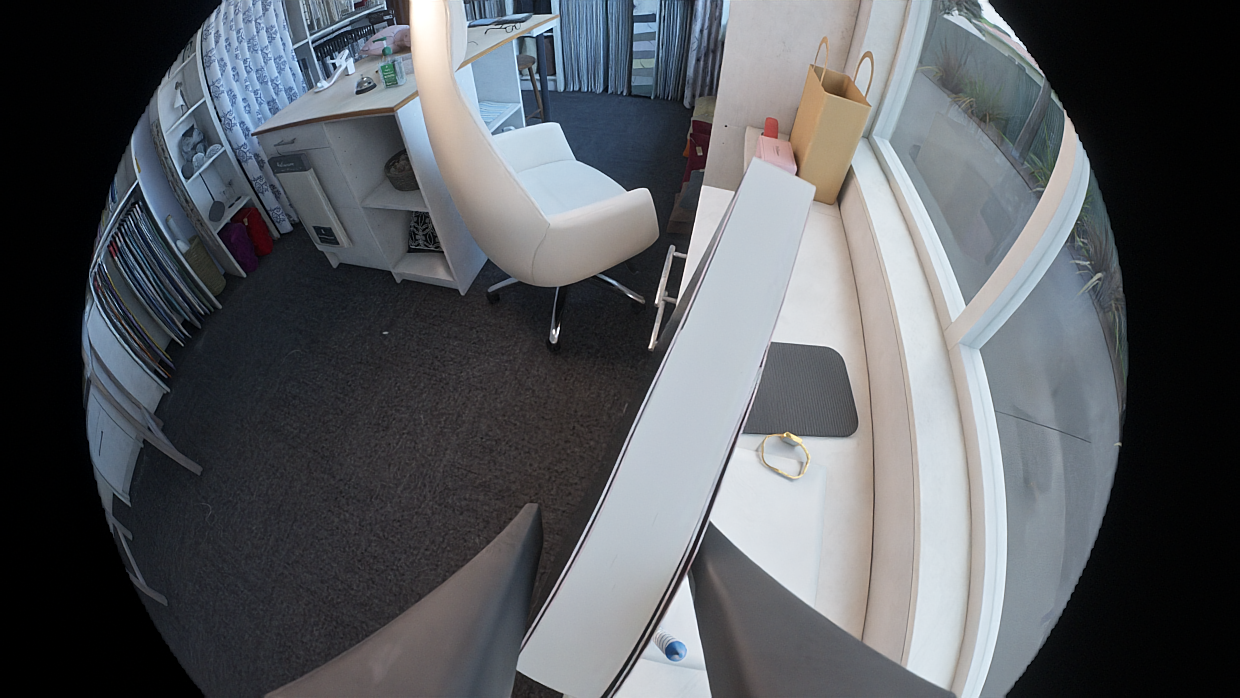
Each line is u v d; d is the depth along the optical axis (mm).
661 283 745
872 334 537
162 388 1410
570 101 2982
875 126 740
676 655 198
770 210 95
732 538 409
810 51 741
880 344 506
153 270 1243
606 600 75
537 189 1375
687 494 80
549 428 1390
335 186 1343
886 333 492
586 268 1184
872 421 484
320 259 1945
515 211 961
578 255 1120
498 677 52
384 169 1381
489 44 1358
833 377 517
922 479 343
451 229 1512
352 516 1192
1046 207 232
